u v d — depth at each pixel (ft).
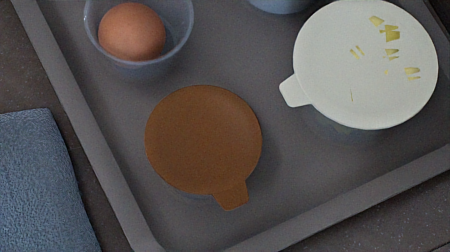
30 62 2.370
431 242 2.266
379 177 2.237
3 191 2.116
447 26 2.442
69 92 2.270
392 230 2.271
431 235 2.272
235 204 2.094
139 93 2.339
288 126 2.330
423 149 2.312
